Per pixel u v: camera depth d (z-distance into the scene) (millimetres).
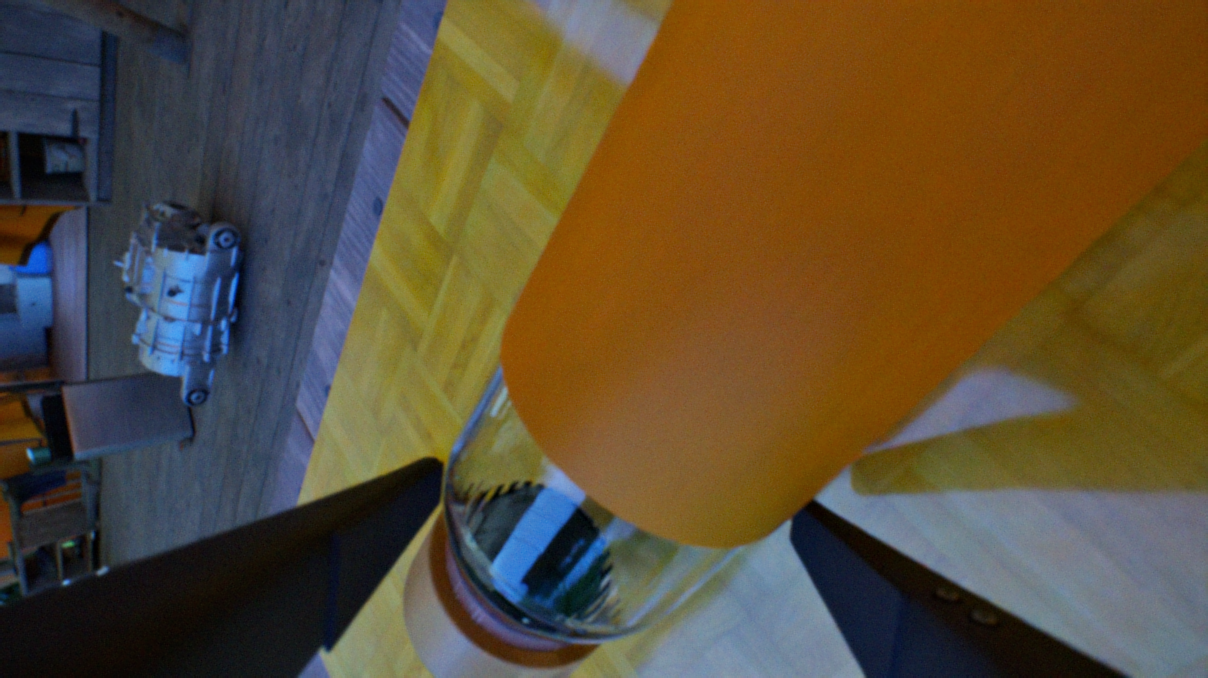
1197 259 95
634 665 190
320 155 1518
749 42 68
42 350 5510
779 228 70
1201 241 95
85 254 3875
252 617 62
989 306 75
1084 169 63
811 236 69
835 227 68
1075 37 55
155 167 2541
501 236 209
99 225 3470
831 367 78
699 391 83
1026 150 61
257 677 64
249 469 2161
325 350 314
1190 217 95
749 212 72
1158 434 101
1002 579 119
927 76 59
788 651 153
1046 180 63
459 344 232
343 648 342
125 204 2978
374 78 1309
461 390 235
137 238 1848
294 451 360
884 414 87
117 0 2662
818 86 64
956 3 56
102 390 2386
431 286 241
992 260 69
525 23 189
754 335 77
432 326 243
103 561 4958
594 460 94
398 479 107
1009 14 55
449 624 140
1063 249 72
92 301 3894
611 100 170
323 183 1524
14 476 4355
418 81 233
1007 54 57
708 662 170
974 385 119
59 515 4741
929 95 60
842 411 83
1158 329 100
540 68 187
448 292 233
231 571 63
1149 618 104
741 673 163
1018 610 118
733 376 80
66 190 3101
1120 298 102
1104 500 107
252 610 62
